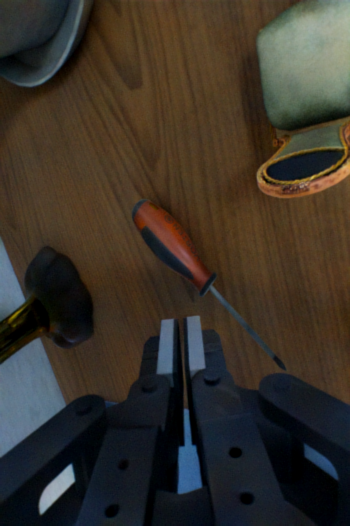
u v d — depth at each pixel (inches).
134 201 11.15
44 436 3.43
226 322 10.69
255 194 8.84
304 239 8.52
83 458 3.55
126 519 2.30
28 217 14.69
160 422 3.37
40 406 18.00
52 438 3.39
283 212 8.59
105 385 15.64
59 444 3.30
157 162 10.17
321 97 6.29
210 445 2.75
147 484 2.51
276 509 2.22
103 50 9.94
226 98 8.45
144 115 9.89
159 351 4.63
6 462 3.19
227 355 11.10
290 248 8.79
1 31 8.31
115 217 11.85
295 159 5.91
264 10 7.39
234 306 10.33
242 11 7.63
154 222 9.83
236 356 10.91
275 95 6.71
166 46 8.86
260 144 8.36
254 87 8.01
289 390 3.50
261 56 6.68
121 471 2.65
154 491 2.67
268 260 9.23
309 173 5.43
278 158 6.16
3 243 16.52
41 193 13.66
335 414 3.15
